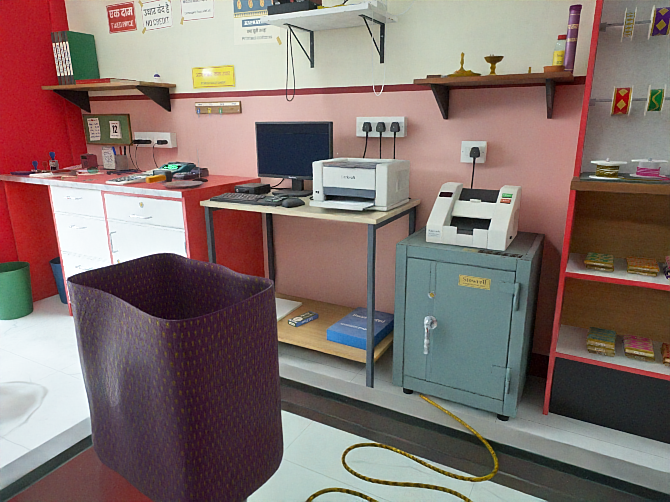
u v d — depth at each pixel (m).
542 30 1.769
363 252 2.357
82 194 2.436
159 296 0.317
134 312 0.223
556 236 1.913
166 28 2.620
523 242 1.781
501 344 1.673
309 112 2.317
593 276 1.624
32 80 2.859
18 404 1.908
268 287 0.261
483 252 1.643
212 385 0.224
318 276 2.524
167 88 2.702
